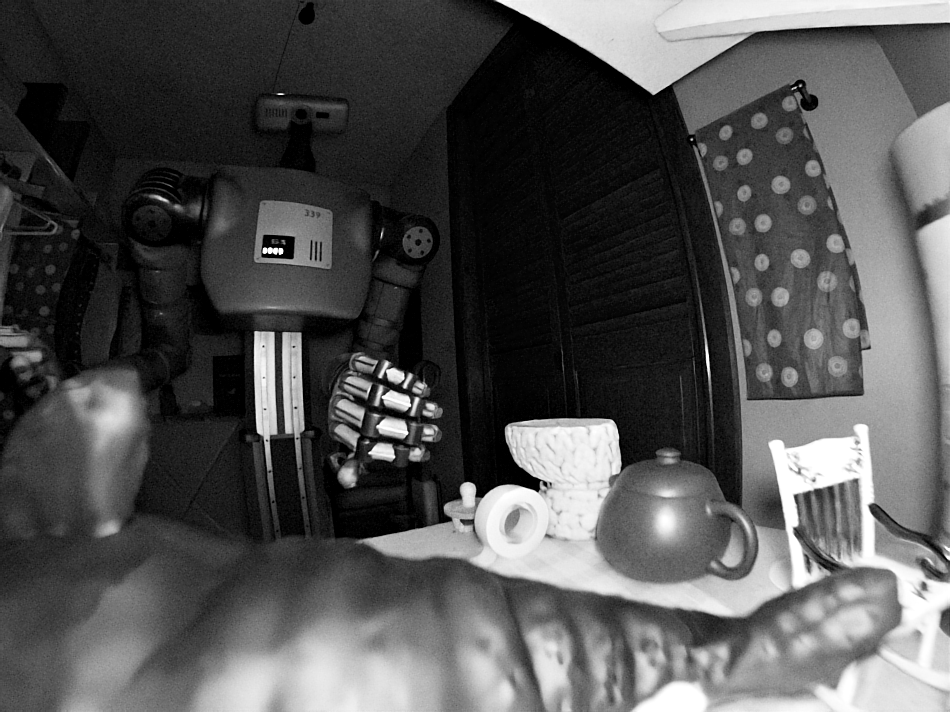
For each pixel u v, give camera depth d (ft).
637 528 0.609
